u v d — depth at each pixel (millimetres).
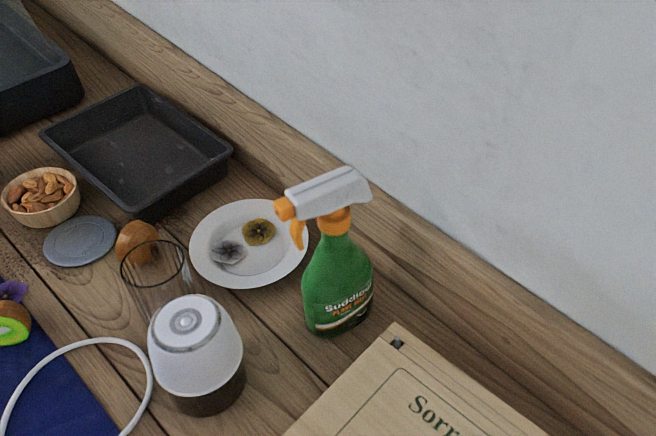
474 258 628
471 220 612
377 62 589
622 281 511
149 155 923
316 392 664
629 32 395
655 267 479
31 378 685
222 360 592
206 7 782
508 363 662
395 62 570
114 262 792
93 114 932
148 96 961
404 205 683
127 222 838
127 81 1054
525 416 642
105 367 693
